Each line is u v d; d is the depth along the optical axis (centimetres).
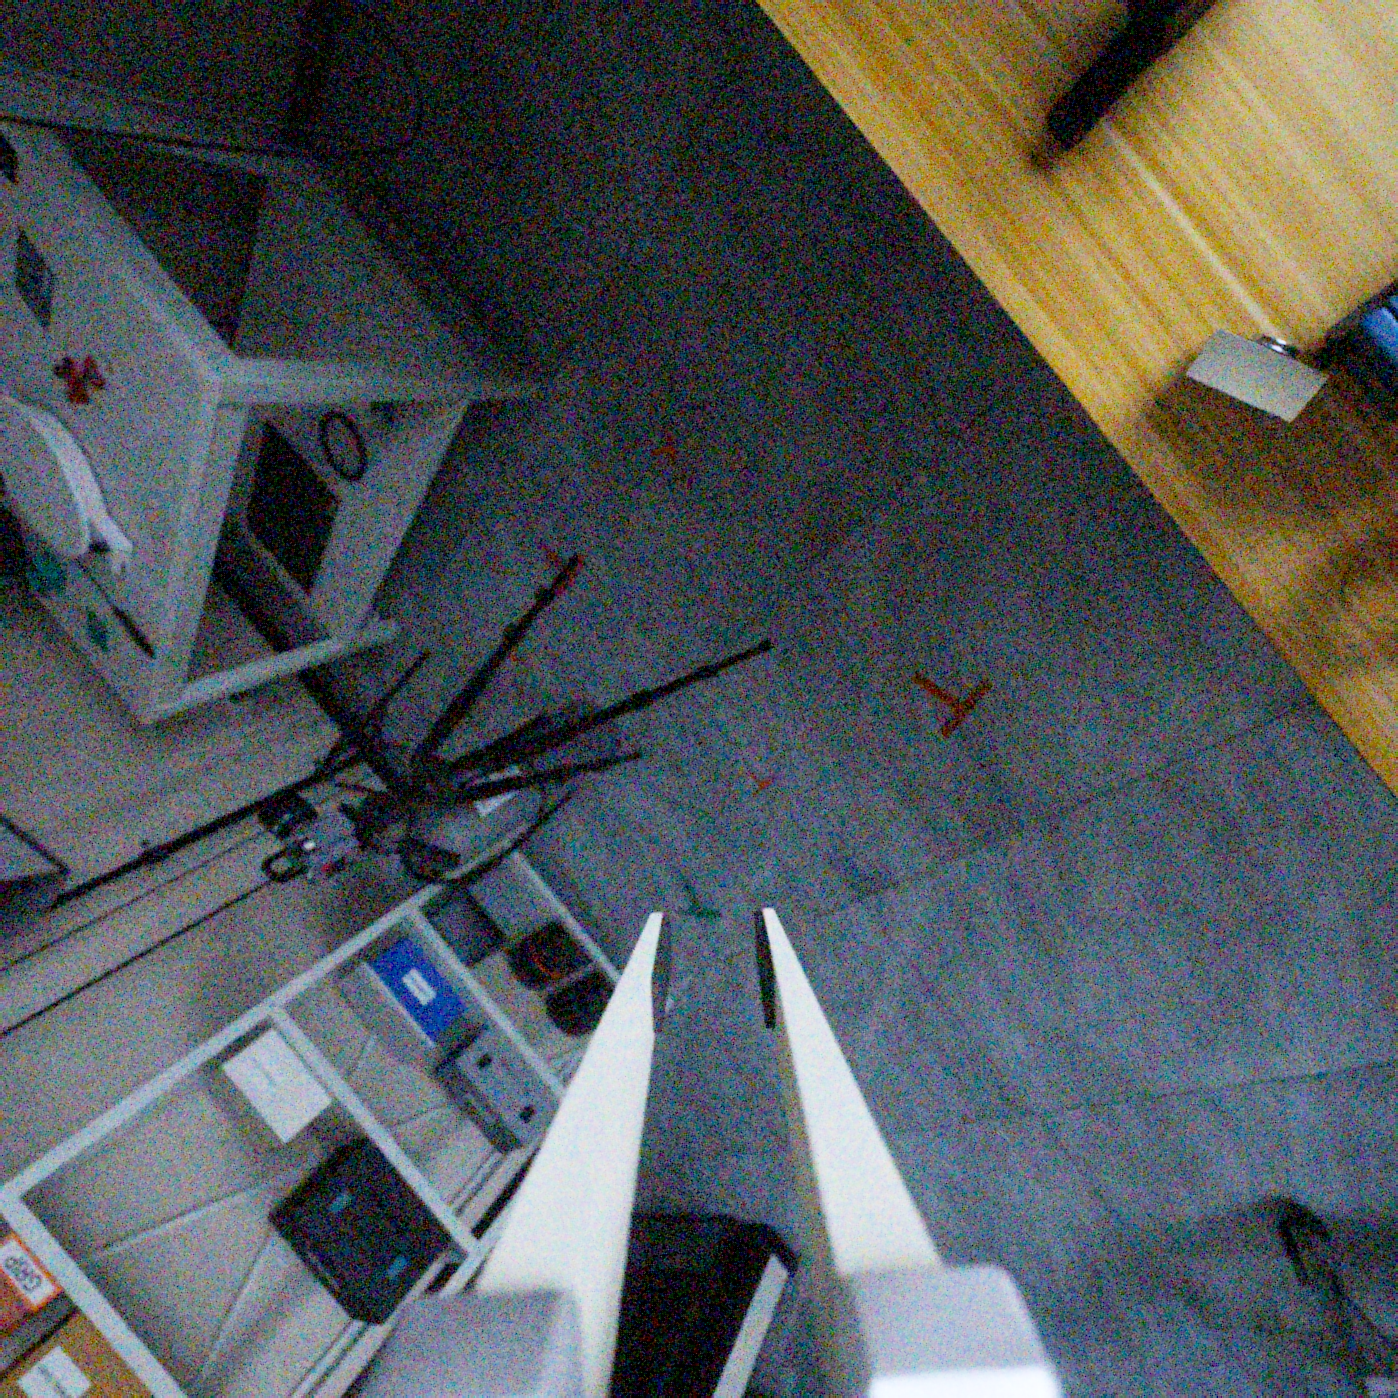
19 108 106.6
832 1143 8.4
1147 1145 166.5
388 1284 155.5
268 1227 178.9
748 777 179.9
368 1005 199.6
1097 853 142.9
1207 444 37.6
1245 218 33.4
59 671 211.7
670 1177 289.5
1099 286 37.0
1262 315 34.5
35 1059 168.1
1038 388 115.1
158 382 107.5
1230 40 31.4
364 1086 207.2
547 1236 7.1
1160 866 137.7
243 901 211.6
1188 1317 182.5
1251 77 31.5
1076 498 118.9
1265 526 37.8
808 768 169.5
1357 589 37.0
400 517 171.4
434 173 152.7
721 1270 271.1
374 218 153.9
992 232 38.3
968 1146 196.3
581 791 214.9
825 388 131.4
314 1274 165.5
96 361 113.5
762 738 172.5
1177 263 35.2
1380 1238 147.3
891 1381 5.3
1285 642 39.5
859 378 127.8
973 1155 196.8
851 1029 199.9
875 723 155.5
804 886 186.0
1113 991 154.0
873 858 171.1
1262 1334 173.0
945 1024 181.8
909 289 118.2
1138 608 121.2
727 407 142.2
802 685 160.7
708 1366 228.2
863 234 118.2
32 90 109.7
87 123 117.4
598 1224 7.6
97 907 189.5
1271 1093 145.9
